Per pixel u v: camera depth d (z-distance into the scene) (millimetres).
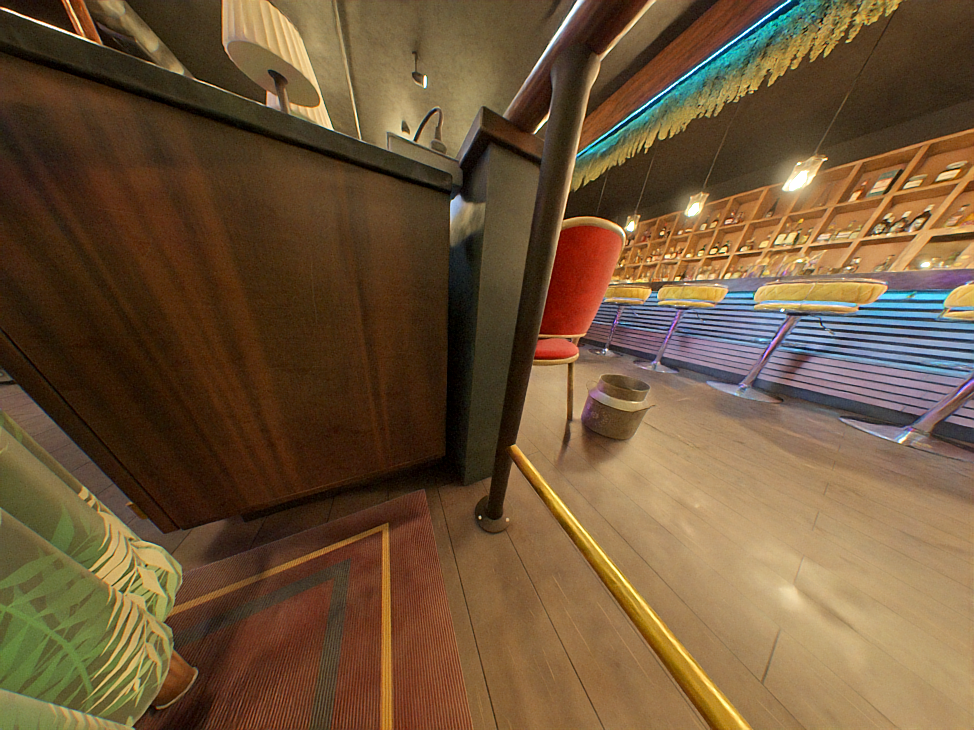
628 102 2058
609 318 2757
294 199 261
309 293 304
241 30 288
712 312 1856
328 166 262
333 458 427
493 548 425
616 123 2169
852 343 1302
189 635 292
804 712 272
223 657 276
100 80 180
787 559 447
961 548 499
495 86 2196
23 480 133
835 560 452
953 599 401
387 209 305
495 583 372
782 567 431
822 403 1346
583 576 392
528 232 349
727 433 921
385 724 242
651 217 4399
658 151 2903
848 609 375
